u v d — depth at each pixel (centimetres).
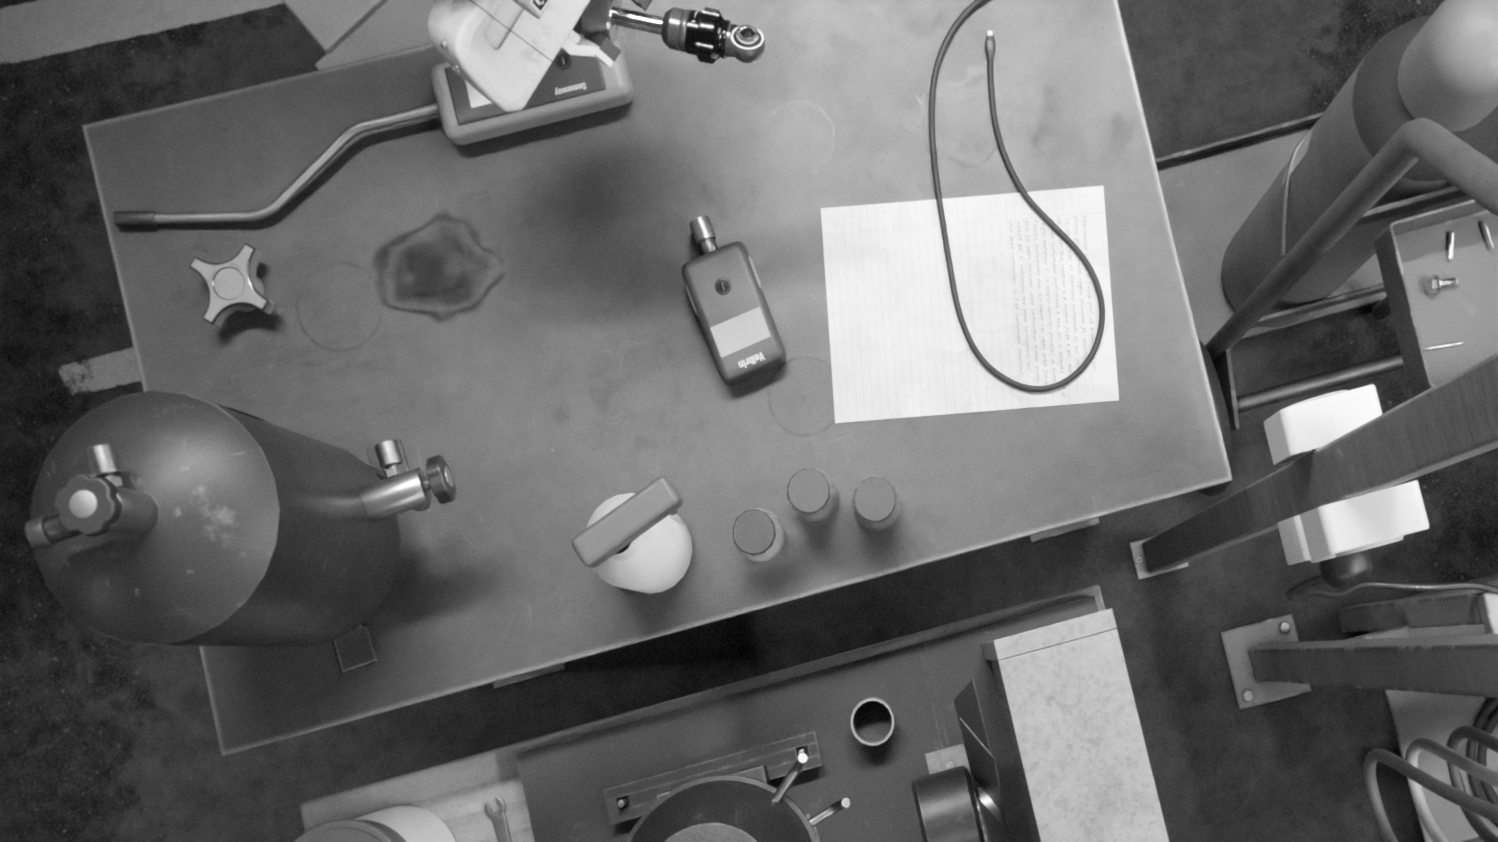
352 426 155.4
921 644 166.2
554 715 238.3
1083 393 155.6
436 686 153.9
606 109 157.3
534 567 154.6
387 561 145.7
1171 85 244.2
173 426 120.4
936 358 155.8
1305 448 132.6
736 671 238.7
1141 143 157.2
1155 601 239.5
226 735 153.6
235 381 155.7
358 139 157.1
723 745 165.6
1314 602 239.5
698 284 153.1
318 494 130.3
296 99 157.3
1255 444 240.9
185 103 157.3
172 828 237.3
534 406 155.6
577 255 156.5
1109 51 157.8
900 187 156.9
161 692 238.5
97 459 115.7
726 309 152.9
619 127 157.2
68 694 238.4
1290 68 244.4
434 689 153.9
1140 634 239.2
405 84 157.4
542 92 153.6
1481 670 140.4
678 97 157.4
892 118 157.3
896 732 165.7
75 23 244.4
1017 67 157.7
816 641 239.0
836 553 154.8
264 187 156.8
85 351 241.4
